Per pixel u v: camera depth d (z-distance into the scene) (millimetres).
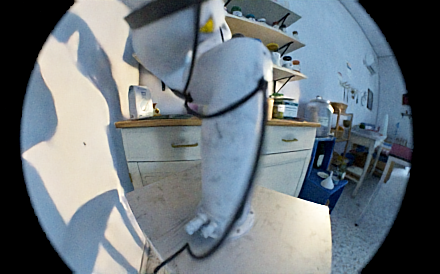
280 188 702
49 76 110
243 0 514
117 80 430
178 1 59
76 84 204
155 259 497
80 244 147
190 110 160
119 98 469
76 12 108
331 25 864
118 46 373
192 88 174
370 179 1066
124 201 459
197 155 511
